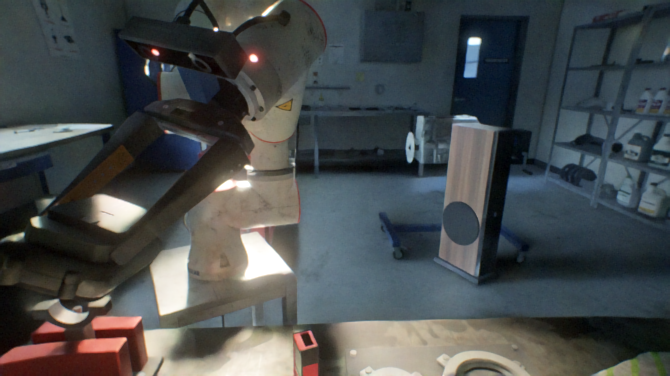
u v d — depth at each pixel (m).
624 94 3.752
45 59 3.578
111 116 4.641
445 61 5.475
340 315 2.239
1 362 0.529
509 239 2.954
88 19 4.234
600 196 4.172
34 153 2.424
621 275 2.741
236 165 0.340
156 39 0.330
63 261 0.275
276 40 0.411
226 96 0.380
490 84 5.772
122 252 0.292
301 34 0.432
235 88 0.387
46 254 0.274
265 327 0.740
